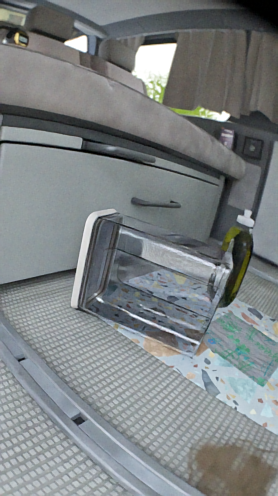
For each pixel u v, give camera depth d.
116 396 0.327
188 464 0.240
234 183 1.237
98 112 0.427
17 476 0.196
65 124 0.424
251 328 0.549
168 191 0.727
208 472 0.229
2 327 0.385
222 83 1.014
